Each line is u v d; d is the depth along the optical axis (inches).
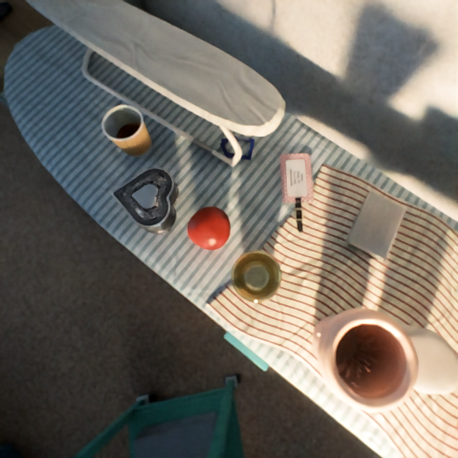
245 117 15.03
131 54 16.04
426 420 15.13
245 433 45.07
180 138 19.43
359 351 15.02
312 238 17.64
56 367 47.41
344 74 21.71
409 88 19.37
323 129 28.33
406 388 10.65
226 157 18.73
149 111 19.60
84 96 20.26
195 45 16.22
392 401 10.57
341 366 14.05
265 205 18.22
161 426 36.36
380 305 16.63
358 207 18.17
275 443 44.74
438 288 16.89
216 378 47.07
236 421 38.44
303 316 16.46
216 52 16.10
